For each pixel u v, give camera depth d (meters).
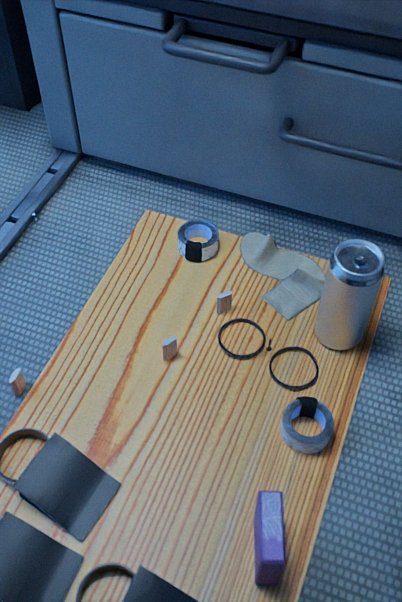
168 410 0.845
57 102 1.061
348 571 0.722
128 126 1.036
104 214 1.069
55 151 1.146
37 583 0.705
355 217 1.000
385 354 0.899
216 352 0.900
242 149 0.985
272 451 0.809
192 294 0.964
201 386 0.867
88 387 0.866
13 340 0.915
